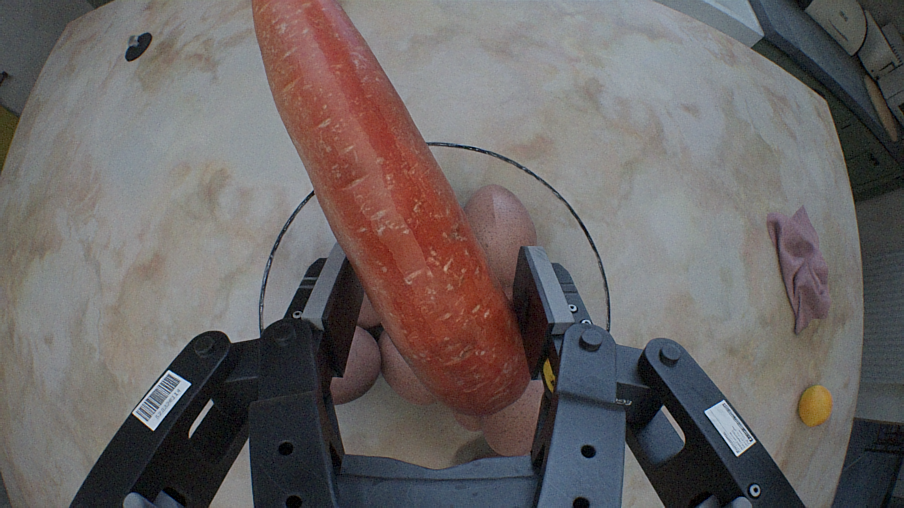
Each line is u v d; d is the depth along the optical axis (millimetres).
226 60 360
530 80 394
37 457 220
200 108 347
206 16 369
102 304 295
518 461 52
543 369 85
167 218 323
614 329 357
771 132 443
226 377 63
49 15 443
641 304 364
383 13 391
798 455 358
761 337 378
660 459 66
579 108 395
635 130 400
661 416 76
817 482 355
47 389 254
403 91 374
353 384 227
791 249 399
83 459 249
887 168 747
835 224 439
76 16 595
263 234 334
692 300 372
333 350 82
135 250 312
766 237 403
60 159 308
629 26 434
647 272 371
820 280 379
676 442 69
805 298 382
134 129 332
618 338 356
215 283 320
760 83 463
